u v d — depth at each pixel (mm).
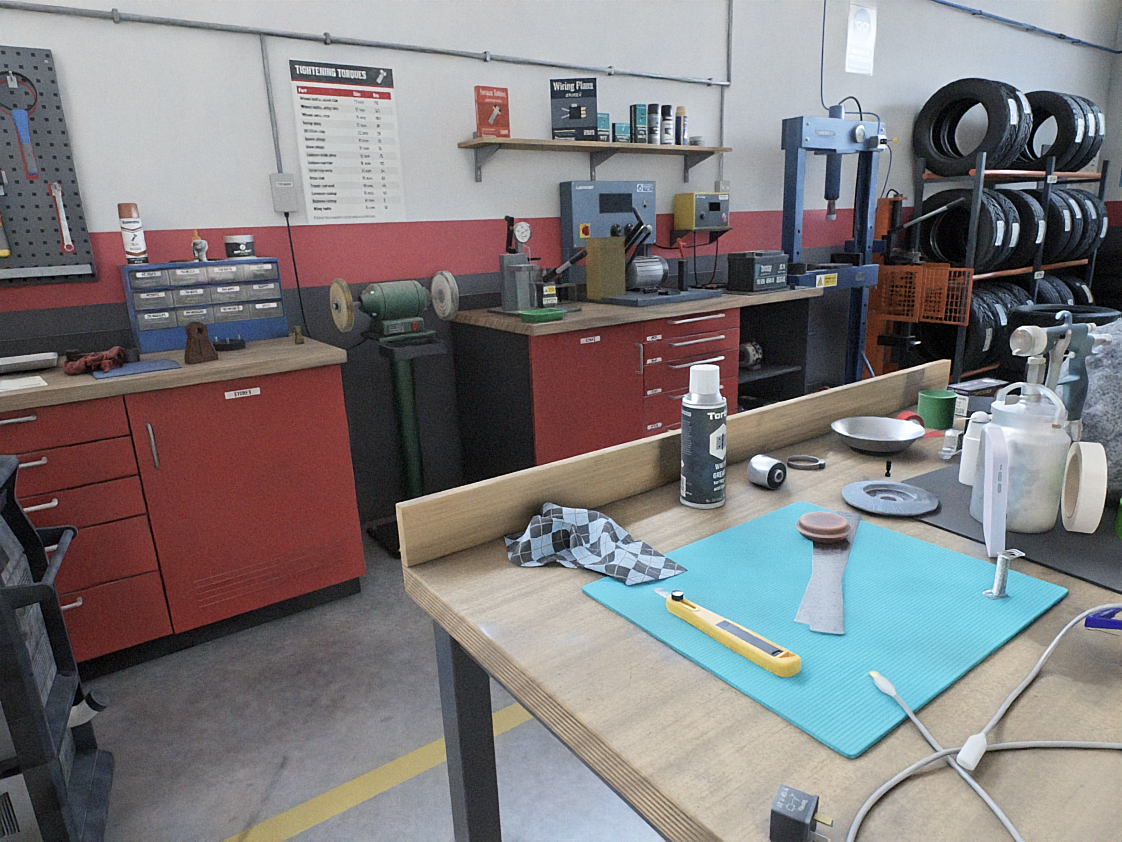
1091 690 603
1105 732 554
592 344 2915
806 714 583
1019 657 652
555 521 888
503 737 1825
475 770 922
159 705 2000
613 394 3036
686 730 576
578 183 3360
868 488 1037
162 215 2520
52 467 1916
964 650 659
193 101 2505
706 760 543
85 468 1961
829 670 639
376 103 2858
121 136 2404
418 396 3243
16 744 1273
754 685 622
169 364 2135
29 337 2367
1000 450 787
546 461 2898
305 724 1901
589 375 2939
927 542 878
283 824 1578
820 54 4357
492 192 3255
